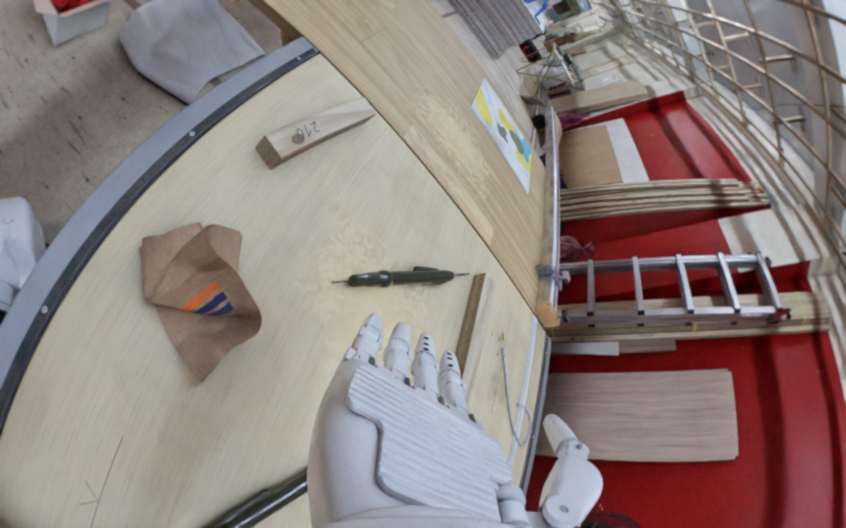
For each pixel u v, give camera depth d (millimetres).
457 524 50
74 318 198
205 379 287
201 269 258
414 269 506
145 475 226
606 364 2197
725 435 1290
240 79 327
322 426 104
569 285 2654
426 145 601
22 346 154
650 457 1526
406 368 182
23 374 156
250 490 299
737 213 1894
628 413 1767
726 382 1444
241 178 333
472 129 765
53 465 162
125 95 697
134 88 717
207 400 285
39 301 170
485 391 631
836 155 608
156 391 250
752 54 1283
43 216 537
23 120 422
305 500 342
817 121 673
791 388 1069
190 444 265
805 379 1003
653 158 3005
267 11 371
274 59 364
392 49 576
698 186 2176
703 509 1178
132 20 563
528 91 4155
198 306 269
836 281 952
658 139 3109
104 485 195
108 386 216
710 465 1289
